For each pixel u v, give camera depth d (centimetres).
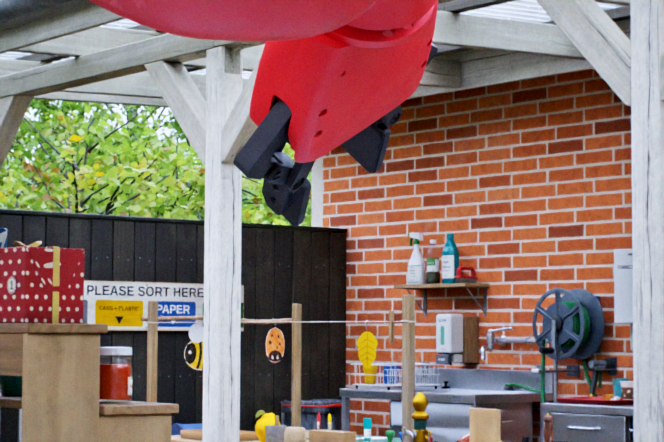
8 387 344.8
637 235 417.7
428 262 832.6
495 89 817.1
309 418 835.8
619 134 751.6
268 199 96.9
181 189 1148.8
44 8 591.3
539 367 781.7
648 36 418.0
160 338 824.2
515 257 800.5
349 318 898.6
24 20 616.4
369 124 93.6
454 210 836.4
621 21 699.4
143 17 67.5
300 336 667.7
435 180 849.2
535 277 789.2
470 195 827.6
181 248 834.9
